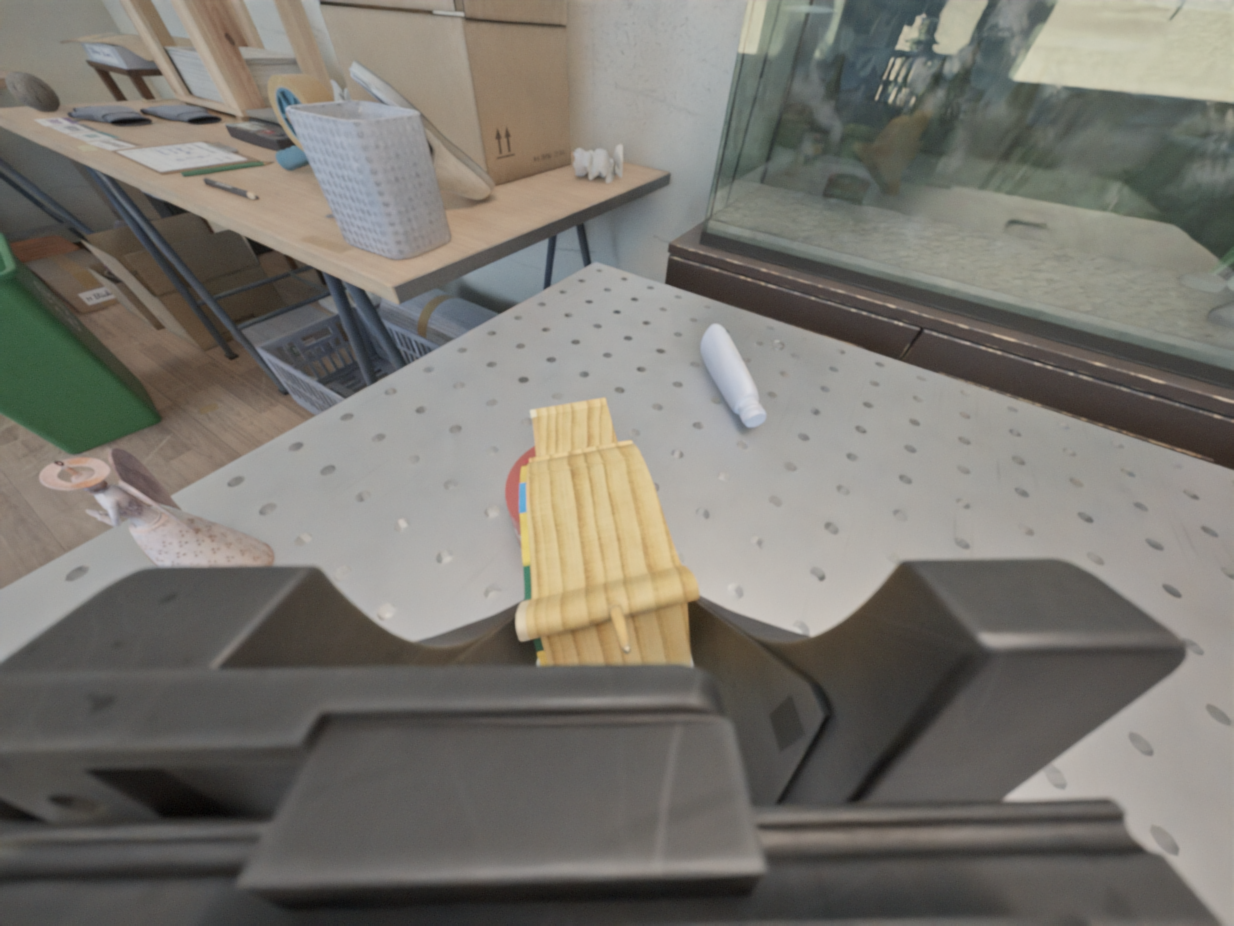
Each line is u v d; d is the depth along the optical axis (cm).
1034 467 40.4
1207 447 51.4
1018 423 45.2
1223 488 39.9
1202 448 51.7
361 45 73.5
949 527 34.7
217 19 94.6
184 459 120.9
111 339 159.3
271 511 33.0
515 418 40.9
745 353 51.8
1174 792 22.9
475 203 71.8
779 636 8.1
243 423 132.4
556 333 52.5
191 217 158.2
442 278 54.5
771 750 7.3
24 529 102.7
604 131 102.8
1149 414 52.3
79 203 200.1
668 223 108.9
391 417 40.0
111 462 21.2
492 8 64.0
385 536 31.0
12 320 98.1
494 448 38.4
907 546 33.1
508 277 155.1
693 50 83.5
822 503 35.7
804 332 56.4
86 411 116.0
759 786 7.9
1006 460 40.9
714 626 10.6
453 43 64.3
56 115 99.0
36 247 180.6
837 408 45.1
